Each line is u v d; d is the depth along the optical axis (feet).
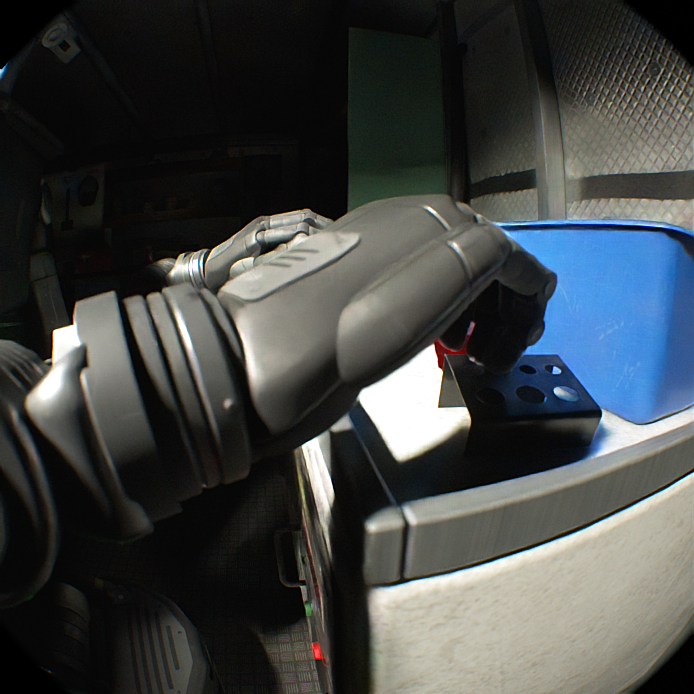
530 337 0.487
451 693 0.546
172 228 7.415
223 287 0.404
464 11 3.216
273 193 8.246
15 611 1.591
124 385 0.245
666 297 0.687
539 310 0.466
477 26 3.082
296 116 7.193
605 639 0.677
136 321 0.281
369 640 0.452
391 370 0.346
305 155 8.175
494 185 3.492
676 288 0.676
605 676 0.857
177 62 4.542
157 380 0.265
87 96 4.718
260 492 5.186
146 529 0.263
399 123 3.853
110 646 1.668
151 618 2.028
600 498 0.465
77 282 5.947
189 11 3.312
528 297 0.462
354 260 0.367
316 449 0.831
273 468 5.847
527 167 2.927
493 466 0.680
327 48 4.526
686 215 1.487
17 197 1.148
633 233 0.724
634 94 1.584
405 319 0.333
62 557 3.221
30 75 3.351
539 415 0.684
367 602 0.437
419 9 3.648
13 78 0.883
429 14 3.747
